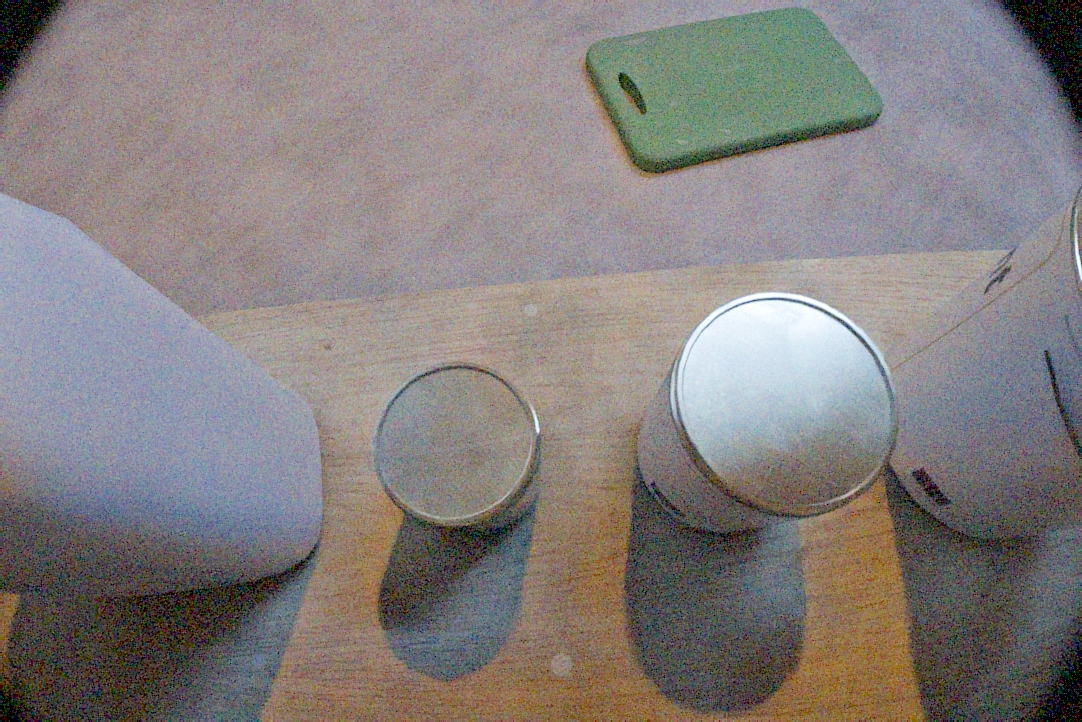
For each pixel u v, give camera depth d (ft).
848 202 2.219
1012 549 1.057
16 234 0.478
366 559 1.118
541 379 1.236
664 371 1.230
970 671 0.981
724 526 0.965
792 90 2.328
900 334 1.237
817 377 0.790
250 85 2.613
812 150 2.319
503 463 0.850
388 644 1.060
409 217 2.273
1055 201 2.205
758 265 1.313
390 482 0.847
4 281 0.451
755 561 1.084
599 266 2.155
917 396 1.006
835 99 2.305
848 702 0.982
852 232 2.167
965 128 2.356
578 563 1.099
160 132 2.543
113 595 0.960
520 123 2.424
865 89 2.325
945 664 0.991
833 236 2.163
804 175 2.272
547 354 1.256
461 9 2.725
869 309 1.262
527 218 2.246
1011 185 2.237
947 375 0.915
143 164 2.475
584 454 1.174
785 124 2.258
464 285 2.152
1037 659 0.971
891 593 1.047
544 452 1.179
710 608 1.058
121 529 0.578
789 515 0.737
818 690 0.994
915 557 1.067
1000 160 2.287
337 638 1.067
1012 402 0.764
